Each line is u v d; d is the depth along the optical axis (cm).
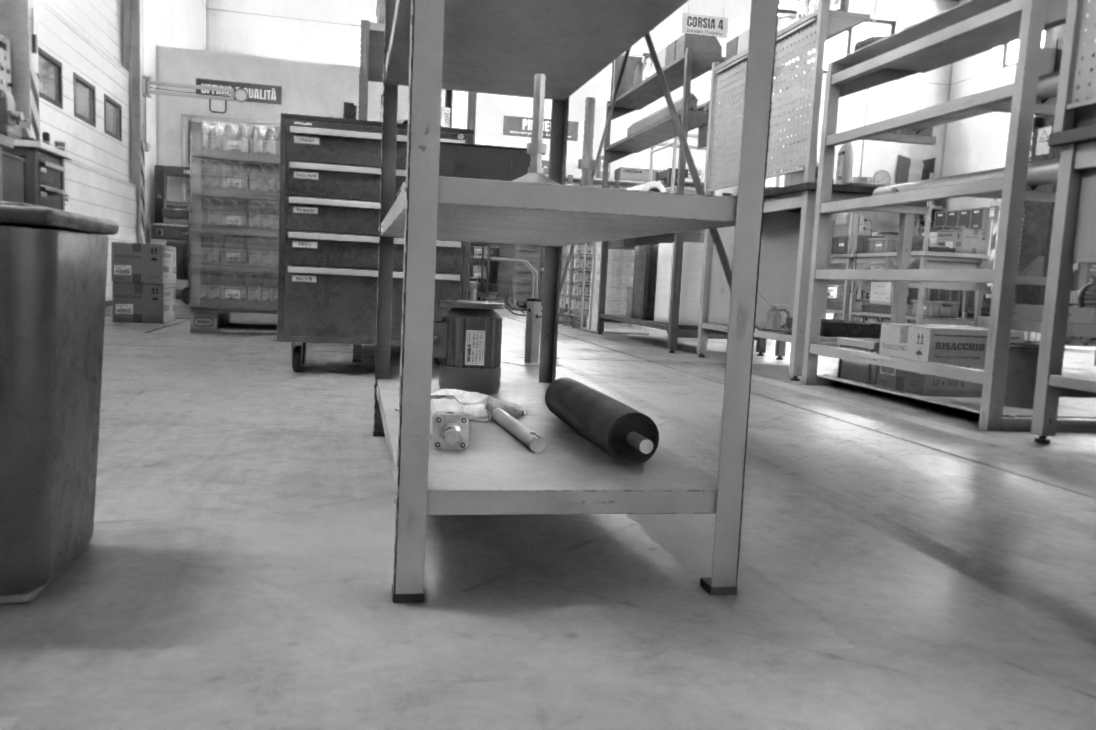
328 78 1053.2
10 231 102.2
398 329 357.2
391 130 223.6
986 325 577.2
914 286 956.2
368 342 355.3
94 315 123.0
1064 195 262.9
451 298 360.1
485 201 111.3
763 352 564.8
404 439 111.9
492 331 204.1
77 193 678.3
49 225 103.7
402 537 113.1
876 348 370.0
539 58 188.4
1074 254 263.4
